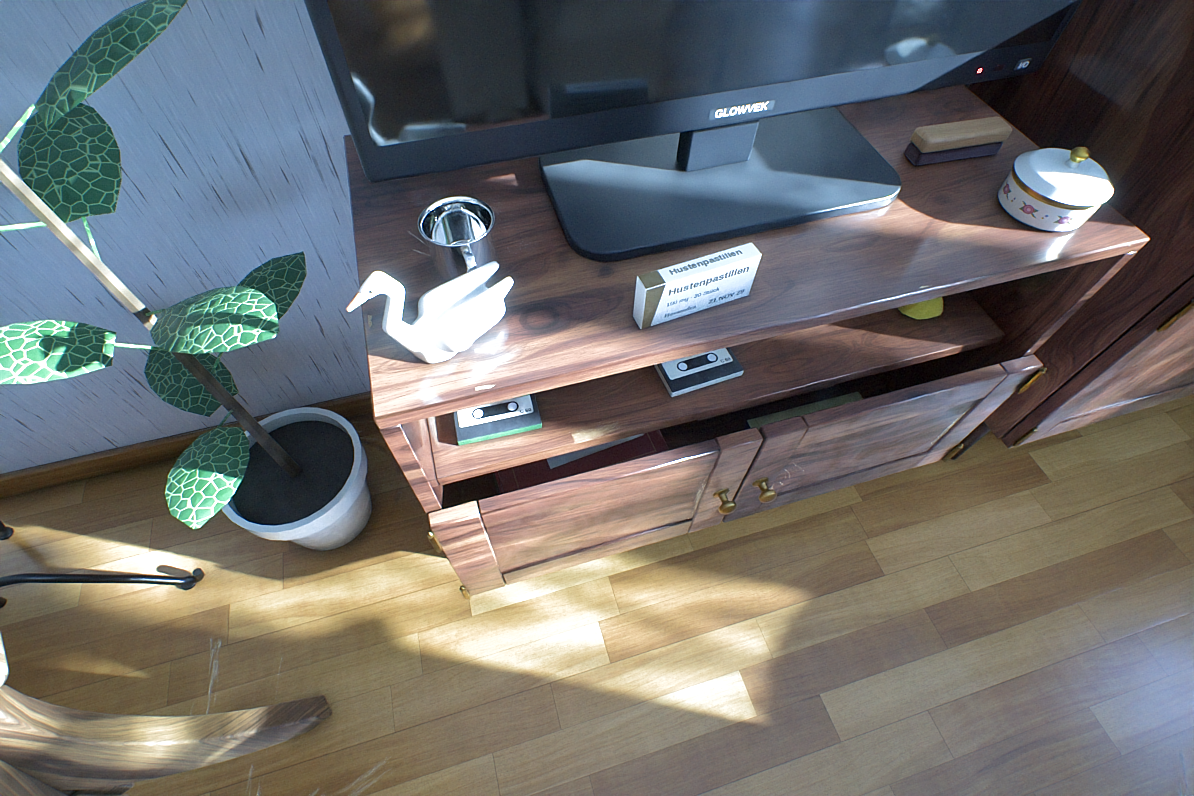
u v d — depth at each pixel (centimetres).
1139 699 90.1
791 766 84.9
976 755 85.8
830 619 96.4
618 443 86.2
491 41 46.1
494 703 89.1
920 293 56.9
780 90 57.2
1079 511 107.4
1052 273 70.7
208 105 66.7
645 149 67.1
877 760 85.4
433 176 66.3
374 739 86.4
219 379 83.8
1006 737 87.1
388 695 89.6
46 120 43.7
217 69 64.1
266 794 82.6
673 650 93.5
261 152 72.5
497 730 87.2
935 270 58.4
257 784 83.2
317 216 81.6
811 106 59.8
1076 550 103.2
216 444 70.3
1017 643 94.5
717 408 71.9
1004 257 59.5
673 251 59.7
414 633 94.7
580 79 50.6
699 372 73.4
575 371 51.2
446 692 89.9
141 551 101.9
